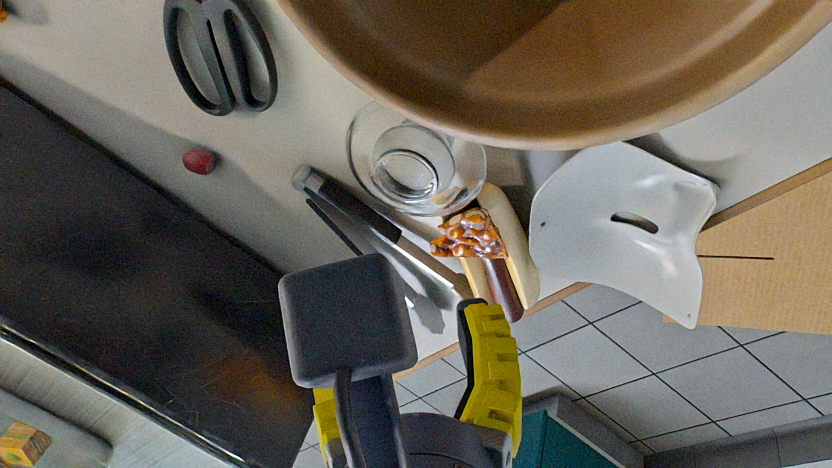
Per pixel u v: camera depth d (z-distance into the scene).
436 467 0.185
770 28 0.288
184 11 0.505
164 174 0.646
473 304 0.274
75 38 0.555
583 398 2.297
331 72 0.506
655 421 2.268
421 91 0.361
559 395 2.300
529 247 0.523
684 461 2.314
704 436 2.248
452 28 0.377
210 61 0.512
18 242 0.540
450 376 2.433
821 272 1.515
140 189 0.629
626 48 0.349
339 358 0.125
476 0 0.382
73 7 0.533
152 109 0.588
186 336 0.589
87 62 0.571
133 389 0.541
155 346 0.568
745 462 2.134
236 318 0.628
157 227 0.621
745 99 0.432
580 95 0.354
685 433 2.267
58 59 0.578
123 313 0.564
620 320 1.965
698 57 0.321
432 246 0.537
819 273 1.518
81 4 0.529
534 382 2.309
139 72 0.562
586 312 1.982
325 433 0.215
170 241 0.623
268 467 0.580
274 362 0.631
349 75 0.349
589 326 2.022
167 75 0.555
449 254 0.536
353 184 0.584
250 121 0.565
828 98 0.418
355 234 0.610
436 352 0.732
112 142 0.634
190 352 0.584
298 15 0.332
